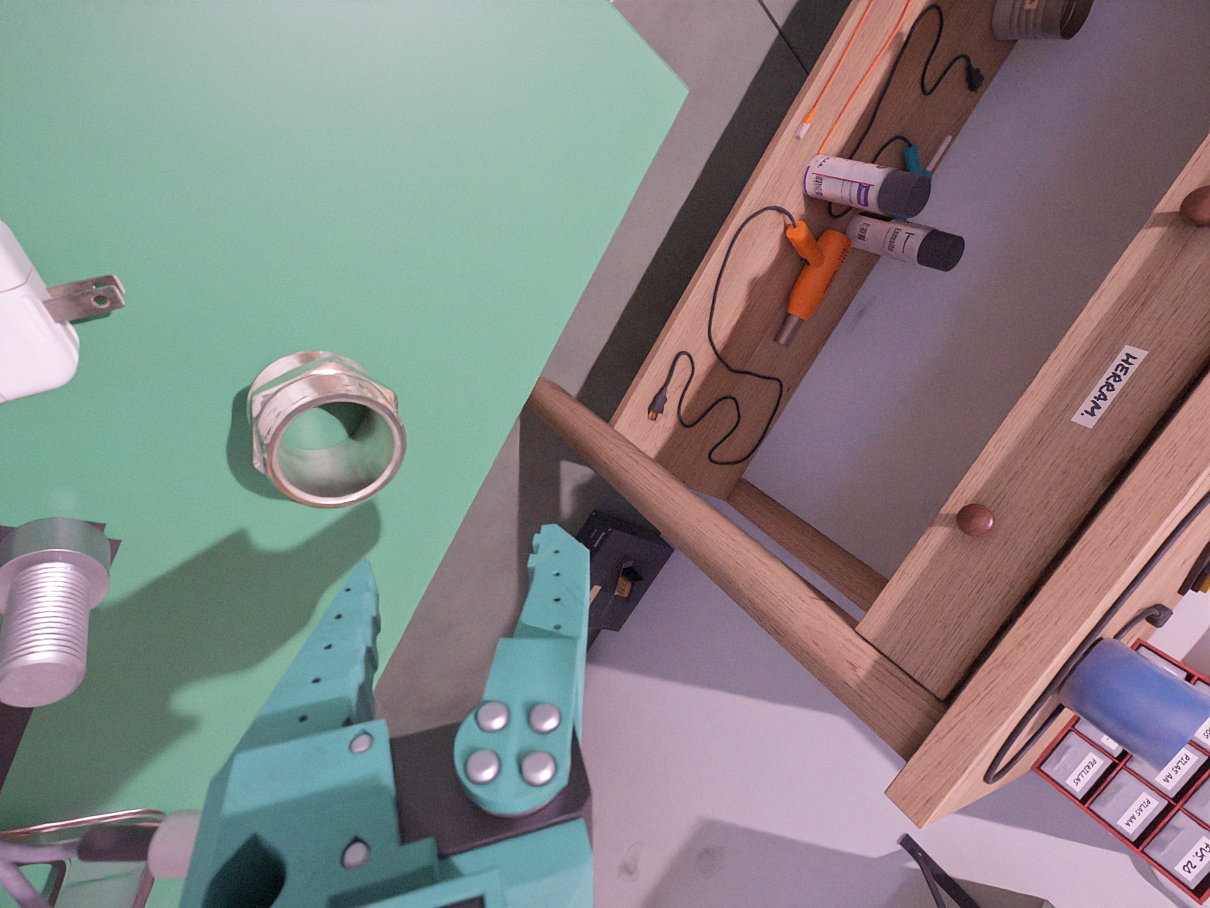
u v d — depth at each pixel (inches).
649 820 57.20
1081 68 47.54
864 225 44.92
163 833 4.53
